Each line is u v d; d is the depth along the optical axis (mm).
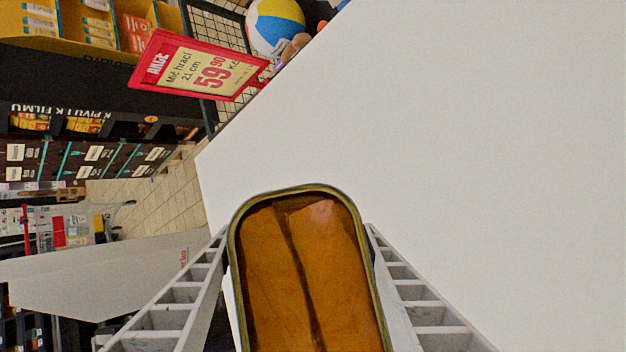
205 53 573
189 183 2891
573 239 313
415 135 425
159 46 519
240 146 724
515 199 346
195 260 129
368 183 481
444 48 395
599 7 294
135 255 1792
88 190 5950
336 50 516
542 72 326
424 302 107
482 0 363
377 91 464
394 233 453
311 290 137
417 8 417
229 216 768
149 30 2557
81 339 3807
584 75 303
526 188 339
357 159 494
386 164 458
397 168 446
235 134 737
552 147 322
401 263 128
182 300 117
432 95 407
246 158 709
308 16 1126
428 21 408
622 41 284
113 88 1998
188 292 115
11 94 1633
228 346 1828
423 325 110
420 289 118
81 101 1845
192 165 2835
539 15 326
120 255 1777
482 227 371
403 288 117
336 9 770
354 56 491
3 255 3956
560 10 314
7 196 5526
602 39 293
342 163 515
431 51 406
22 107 1690
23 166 2263
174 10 2719
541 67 326
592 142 301
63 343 3347
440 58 398
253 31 1028
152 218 3597
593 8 297
